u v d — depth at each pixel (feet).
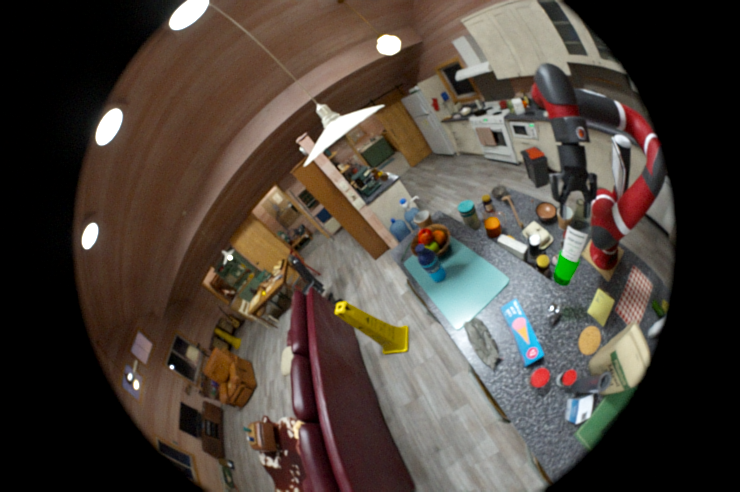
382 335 5.362
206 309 15.268
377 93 12.316
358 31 5.713
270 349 10.524
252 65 4.378
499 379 1.349
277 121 7.702
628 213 0.490
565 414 0.483
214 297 15.113
